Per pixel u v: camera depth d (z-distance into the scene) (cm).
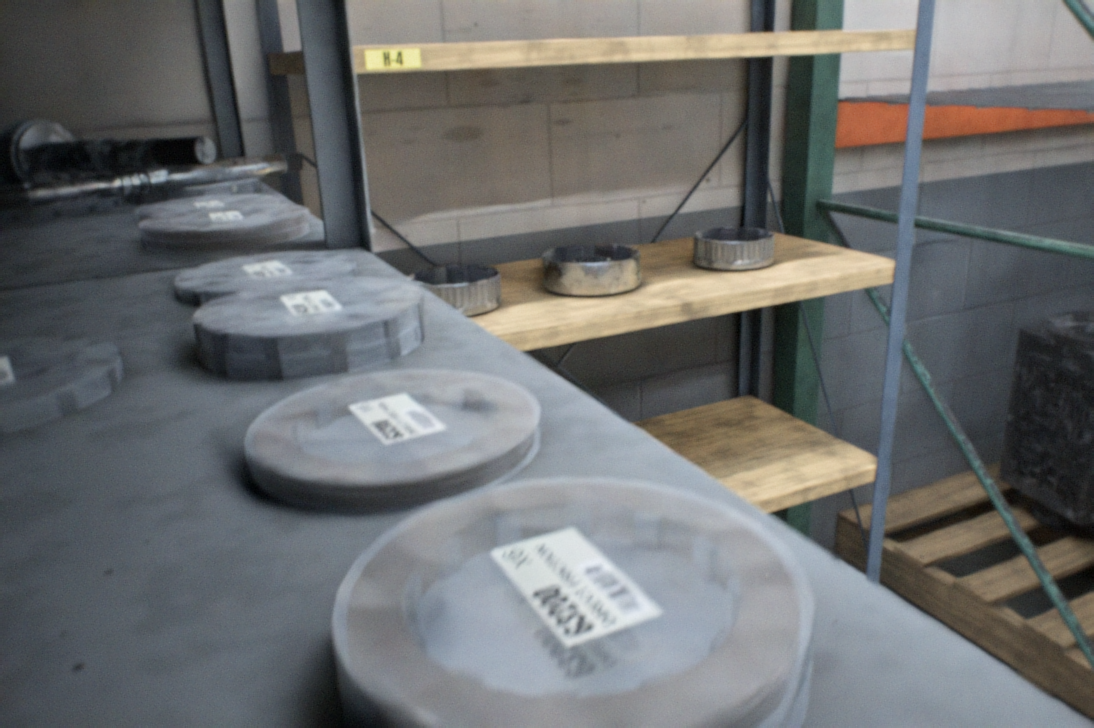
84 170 118.9
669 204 189.8
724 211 196.6
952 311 238.5
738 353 209.8
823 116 189.2
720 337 206.1
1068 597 222.9
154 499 35.4
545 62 120.8
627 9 173.0
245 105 147.9
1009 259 242.7
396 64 112.2
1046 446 221.5
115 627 27.3
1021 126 218.3
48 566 30.9
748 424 195.2
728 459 178.9
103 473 37.9
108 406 45.4
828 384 225.8
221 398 45.9
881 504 177.1
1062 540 222.4
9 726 23.3
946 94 196.8
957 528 229.8
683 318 143.2
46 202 102.4
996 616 198.3
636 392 199.9
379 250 164.8
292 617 27.5
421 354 51.6
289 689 24.3
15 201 99.8
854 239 215.8
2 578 30.2
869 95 200.2
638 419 202.3
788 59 192.7
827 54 185.1
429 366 49.5
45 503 35.4
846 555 240.0
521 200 174.5
